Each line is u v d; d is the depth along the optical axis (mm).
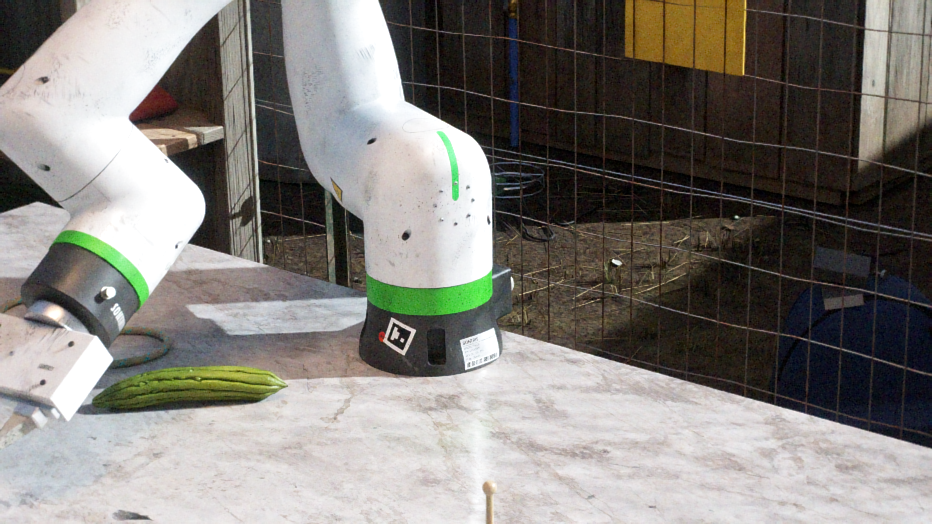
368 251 2201
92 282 1944
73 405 1904
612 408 2108
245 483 1960
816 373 3780
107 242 1962
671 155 5862
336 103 2274
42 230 2669
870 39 5388
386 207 2155
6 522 1893
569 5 5918
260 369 2145
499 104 6179
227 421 2095
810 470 1965
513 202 5651
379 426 2077
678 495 1920
